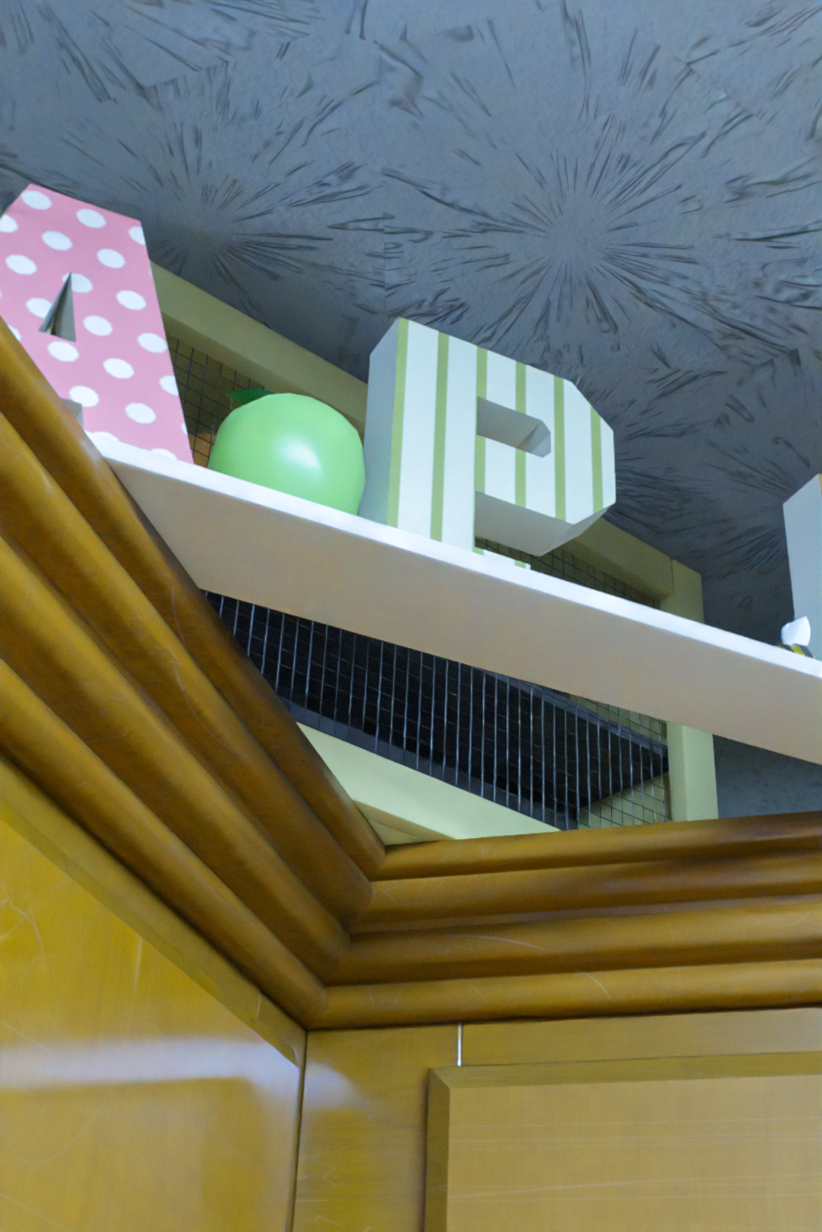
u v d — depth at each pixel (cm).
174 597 50.4
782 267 77.5
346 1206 66.2
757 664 54.4
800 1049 64.4
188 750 55.2
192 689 52.5
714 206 74.3
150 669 50.9
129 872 55.4
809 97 68.7
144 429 48.7
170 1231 50.8
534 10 65.4
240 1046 58.2
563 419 57.8
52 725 47.9
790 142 70.9
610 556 84.6
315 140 71.8
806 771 103.5
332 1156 67.5
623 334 82.1
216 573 50.8
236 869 60.0
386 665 75.9
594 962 67.2
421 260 78.1
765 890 64.9
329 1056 69.9
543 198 74.3
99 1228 46.3
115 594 47.5
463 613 52.3
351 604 52.1
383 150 72.2
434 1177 64.2
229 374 75.1
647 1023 66.7
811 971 64.3
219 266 79.0
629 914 66.8
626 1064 64.5
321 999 69.0
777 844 64.9
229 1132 56.3
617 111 69.7
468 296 80.2
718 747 106.2
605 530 85.3
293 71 68.6
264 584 51.2
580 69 67.9
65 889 46.6
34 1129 43.4
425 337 56.4
